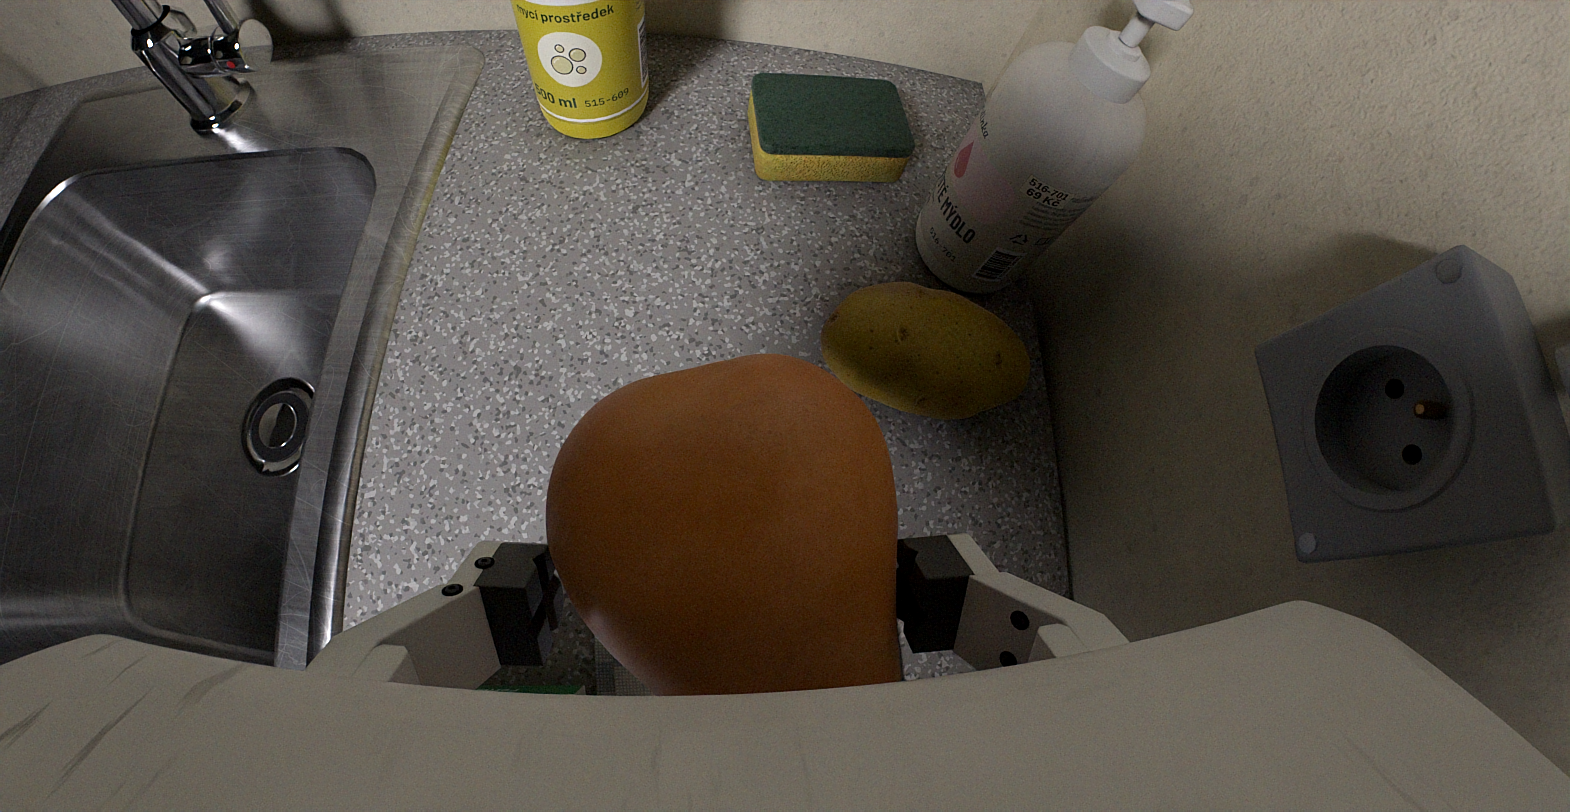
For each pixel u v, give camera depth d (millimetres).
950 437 288
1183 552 212
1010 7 324
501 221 275
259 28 220
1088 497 282
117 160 227
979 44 357
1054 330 322
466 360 249
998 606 88
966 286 307
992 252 273
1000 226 254
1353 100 131
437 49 300
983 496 281
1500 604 88
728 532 72
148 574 293
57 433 234
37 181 206
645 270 283
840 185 325
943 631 96
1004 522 279
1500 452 75
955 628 96
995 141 223
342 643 59
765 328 286
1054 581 274
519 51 315
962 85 382
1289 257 164
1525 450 69
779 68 350
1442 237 108
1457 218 103
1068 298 308
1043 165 212
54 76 224
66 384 242
